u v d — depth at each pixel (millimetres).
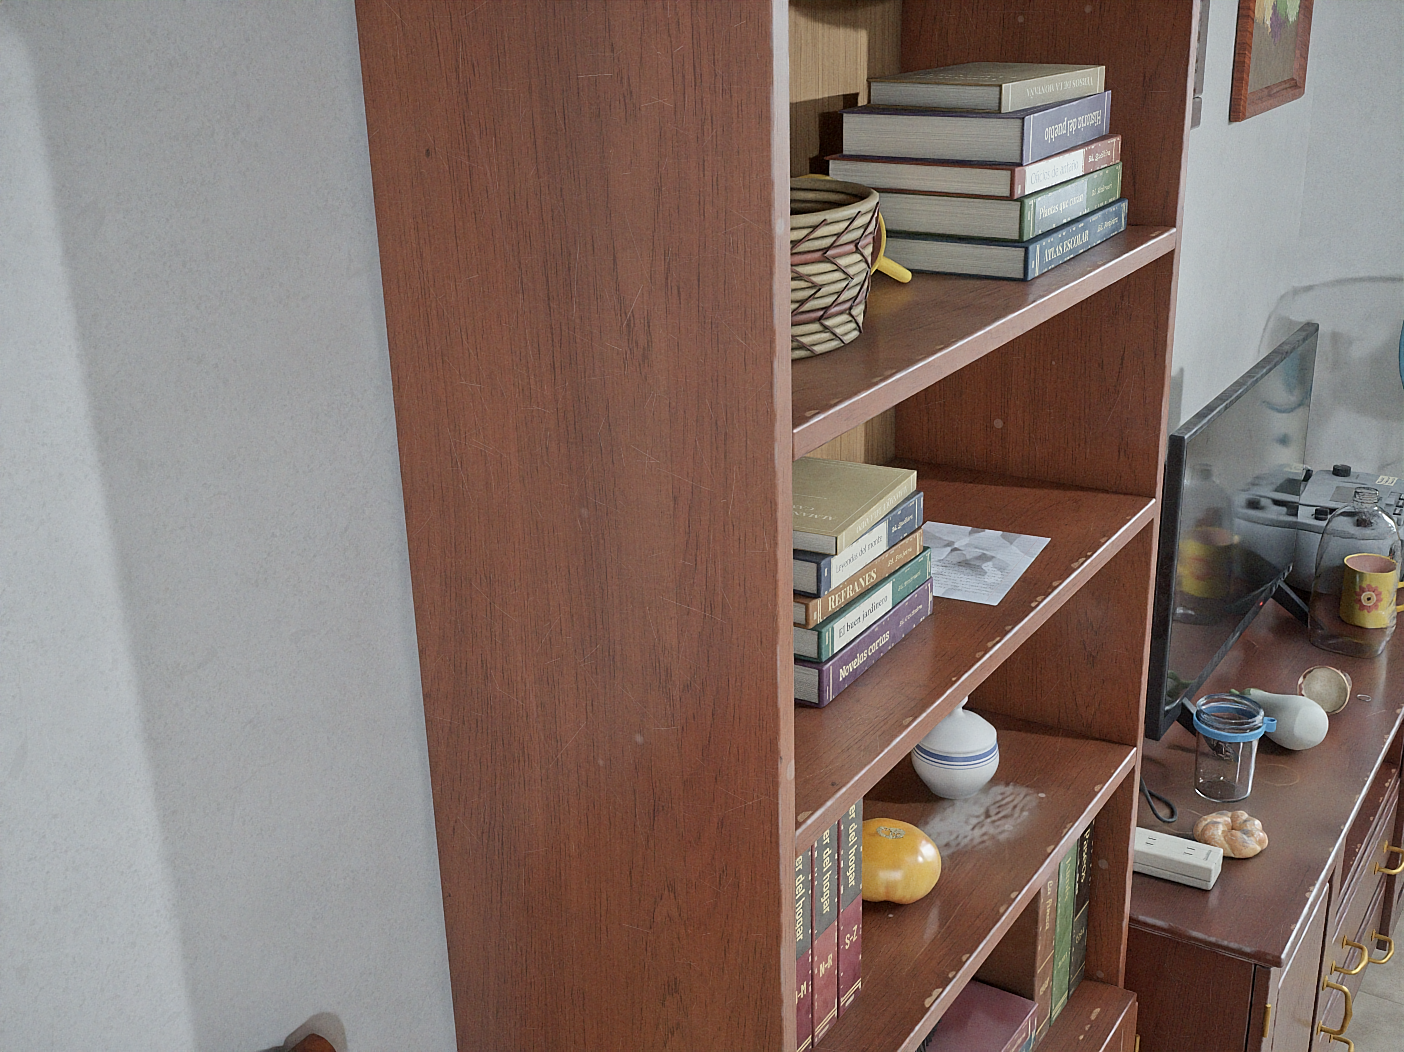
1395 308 3352
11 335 868
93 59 883
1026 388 1698
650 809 1099
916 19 1637
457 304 1051
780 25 874
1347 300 3399
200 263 968
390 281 1077
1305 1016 2148
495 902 1219
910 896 1461
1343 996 2540
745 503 975
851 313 1137
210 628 1023
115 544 950
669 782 1081
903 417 1790
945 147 1362
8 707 906
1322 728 2214
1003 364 1704
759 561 983
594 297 988
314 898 1148
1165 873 1962
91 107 887
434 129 1015
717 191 917
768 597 987
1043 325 1666
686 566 1015
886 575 1309
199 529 1002
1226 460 2226
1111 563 1708
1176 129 1531
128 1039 1023
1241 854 1994
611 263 973
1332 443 3508
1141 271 1593
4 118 844
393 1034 1251
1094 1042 1777
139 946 1017
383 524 1144
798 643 1235
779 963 1078
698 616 1022
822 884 1257
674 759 1072
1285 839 2045
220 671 1036
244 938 1095
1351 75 3259
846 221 1099
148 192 928
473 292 1040
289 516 1065
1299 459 2642
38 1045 963
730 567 996
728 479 976
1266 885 1950
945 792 1655
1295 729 2214
